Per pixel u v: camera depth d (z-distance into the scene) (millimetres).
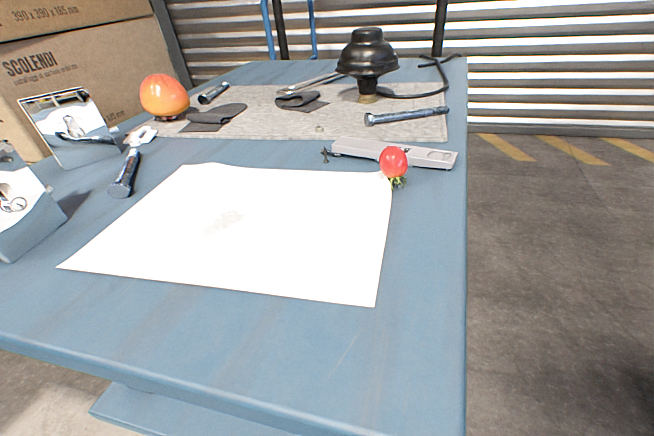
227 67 2141
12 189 325
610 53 1590
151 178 466
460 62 872
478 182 1526
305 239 335
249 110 664
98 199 429
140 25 743
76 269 320
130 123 664
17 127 558
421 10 1689
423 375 216
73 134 482
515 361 841
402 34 1776
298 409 205
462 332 240
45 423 800
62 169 511
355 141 472
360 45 574
